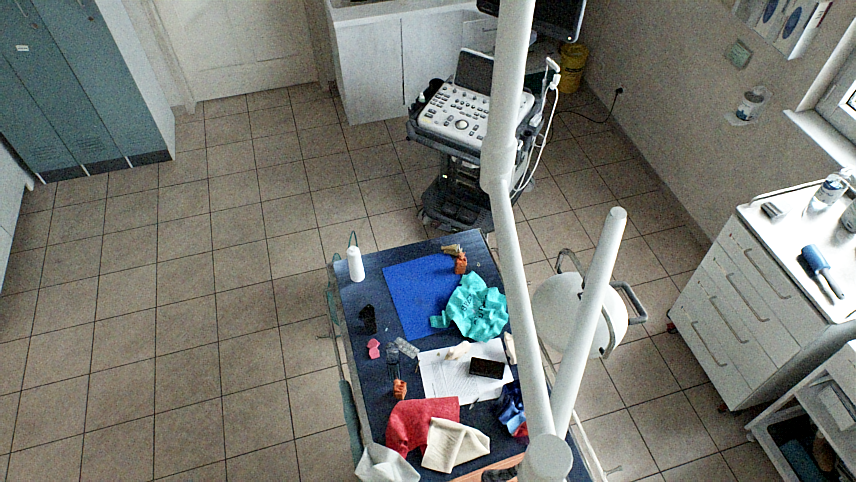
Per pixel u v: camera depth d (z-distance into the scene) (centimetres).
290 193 340.0
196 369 266.7
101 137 327.8
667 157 330.5
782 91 242.0
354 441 174.2
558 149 367.2
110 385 261.2
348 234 320.0
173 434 247.0
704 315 245.0
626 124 364.5
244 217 327.4
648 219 329.3
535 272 304.3
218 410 254.1
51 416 251.6
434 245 219.1
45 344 274.2
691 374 267.3
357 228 322.9
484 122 262.3
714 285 233.9
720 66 273.6
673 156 324.8
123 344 274.6
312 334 279.1
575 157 362.4
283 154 361.8
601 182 348.3
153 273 301.6
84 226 322.0
